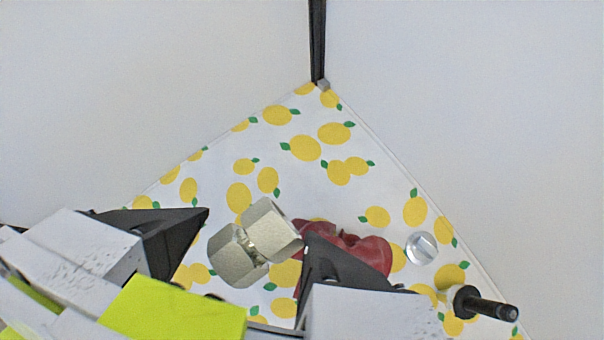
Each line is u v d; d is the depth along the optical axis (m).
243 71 0.319
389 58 0.247
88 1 0.129
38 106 0.157
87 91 0.188
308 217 0.346
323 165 0.374
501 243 0.233
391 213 0.338
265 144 0.395
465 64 0.165
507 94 0.145
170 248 0.089
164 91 0.260
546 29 0.092
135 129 0.273
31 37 0.114
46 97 0.158
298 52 0.352
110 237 0.062
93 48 0.162
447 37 0.164
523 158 0.159
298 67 0.384
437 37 0.173
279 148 0.390
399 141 0.335
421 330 0.053
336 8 0.263
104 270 0.050
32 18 0.105
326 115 0.407
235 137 0.404
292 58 0.356
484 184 0.220
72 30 0.136
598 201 0.105
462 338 0.258
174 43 0.218
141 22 0.176
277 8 0.260
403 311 0.060
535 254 0.185
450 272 0.297
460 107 0.199
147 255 0.071
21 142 0.164
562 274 0.157
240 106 0.379
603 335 0.117
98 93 0.199
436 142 0.261
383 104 0.316
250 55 0.302
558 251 0.155
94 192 0.297
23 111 0.147
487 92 0.161
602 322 0.117
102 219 0.071
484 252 0.274
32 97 0.147
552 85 0.107
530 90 0.125
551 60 0.099
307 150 0.385
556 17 0.082
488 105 0.167
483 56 0.145
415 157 0.320
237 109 0.380
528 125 0.140
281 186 0.366
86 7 0.131
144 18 0.175
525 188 0.170
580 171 0.112
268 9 0.254
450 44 0.166
